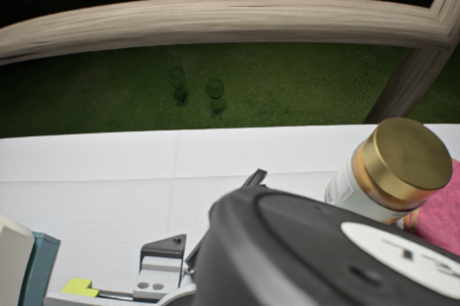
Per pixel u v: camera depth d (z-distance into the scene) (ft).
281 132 1.088
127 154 1.022
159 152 1.027
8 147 1.043
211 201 0.905
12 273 0.574
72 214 0.870
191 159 1.008
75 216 0.866
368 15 1.444
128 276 0.757
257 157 1.014
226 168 0.984
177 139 1.066
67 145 1.048
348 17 1.451
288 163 0.998
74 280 0.417
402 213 0.602
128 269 0.769
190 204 0.898
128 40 1.486
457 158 1.011
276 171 0.977
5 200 0.892
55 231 0.832
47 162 0.997
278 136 1.076
